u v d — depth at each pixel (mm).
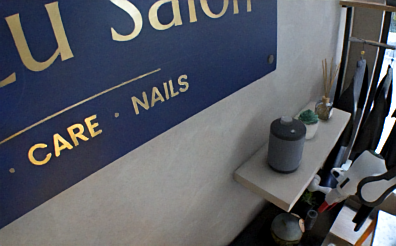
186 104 384
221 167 608
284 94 737
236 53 429
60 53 218
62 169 265
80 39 228
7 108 195
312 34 757
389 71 862
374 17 1077
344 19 1035
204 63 379
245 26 419
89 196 348
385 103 816
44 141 237
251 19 424
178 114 380
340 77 1122
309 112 725
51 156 249
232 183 691
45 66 211
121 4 244
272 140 595
